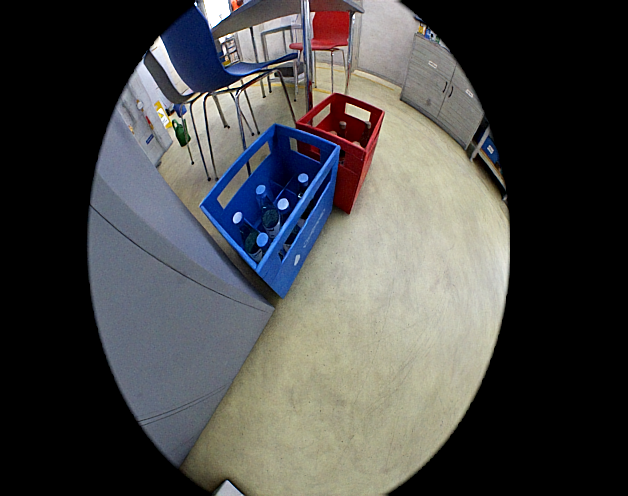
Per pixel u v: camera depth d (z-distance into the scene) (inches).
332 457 11.46
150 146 42.87
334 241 23.89
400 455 9.09
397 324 17.82
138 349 3.10
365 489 7.60
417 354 15.38
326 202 20.46
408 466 7.48
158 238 3.47
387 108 43.57
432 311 17.24
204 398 10.13
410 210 24.81
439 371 13.10
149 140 40.96
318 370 17.08
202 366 8.34
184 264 4.90
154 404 3.94
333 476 9.88
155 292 3.78
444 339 14.88
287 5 13.44
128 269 2.52
